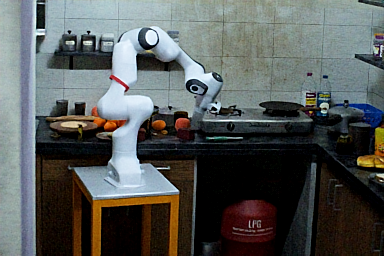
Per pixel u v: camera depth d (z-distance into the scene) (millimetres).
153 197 3382
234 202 4255
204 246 4115
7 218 1981
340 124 4163
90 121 4265
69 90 4412
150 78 4467
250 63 4536
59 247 3922
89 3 4358
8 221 1983
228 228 4245
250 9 4490
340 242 3664
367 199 3259
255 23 4506
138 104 3482
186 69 3875
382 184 3260
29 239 2278
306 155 4162
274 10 4510
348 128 3898
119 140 3487
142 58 4444
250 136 4107
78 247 3742
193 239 4034
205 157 4580
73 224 3726
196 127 4271
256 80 4556
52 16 4339
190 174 3962
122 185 3430
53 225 3901
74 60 4392
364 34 4608
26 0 2064
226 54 4508
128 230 3960
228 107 4235
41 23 4336
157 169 3894
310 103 4487
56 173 3865
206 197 4617
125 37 3599
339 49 4599
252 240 4200
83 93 4426
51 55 4370
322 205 3966
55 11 4338
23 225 2055
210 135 4086
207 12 4458
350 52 4612
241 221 4193
